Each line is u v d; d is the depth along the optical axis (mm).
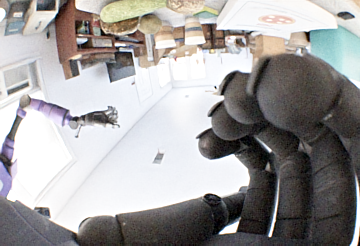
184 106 4029
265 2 176
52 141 1194
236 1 209
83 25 1054
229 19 348
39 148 999
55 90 1218
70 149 1435
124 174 1736
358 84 149
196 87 6421
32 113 927
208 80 6405
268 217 65
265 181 84
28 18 448
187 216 70
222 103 75
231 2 239
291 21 238
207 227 68
